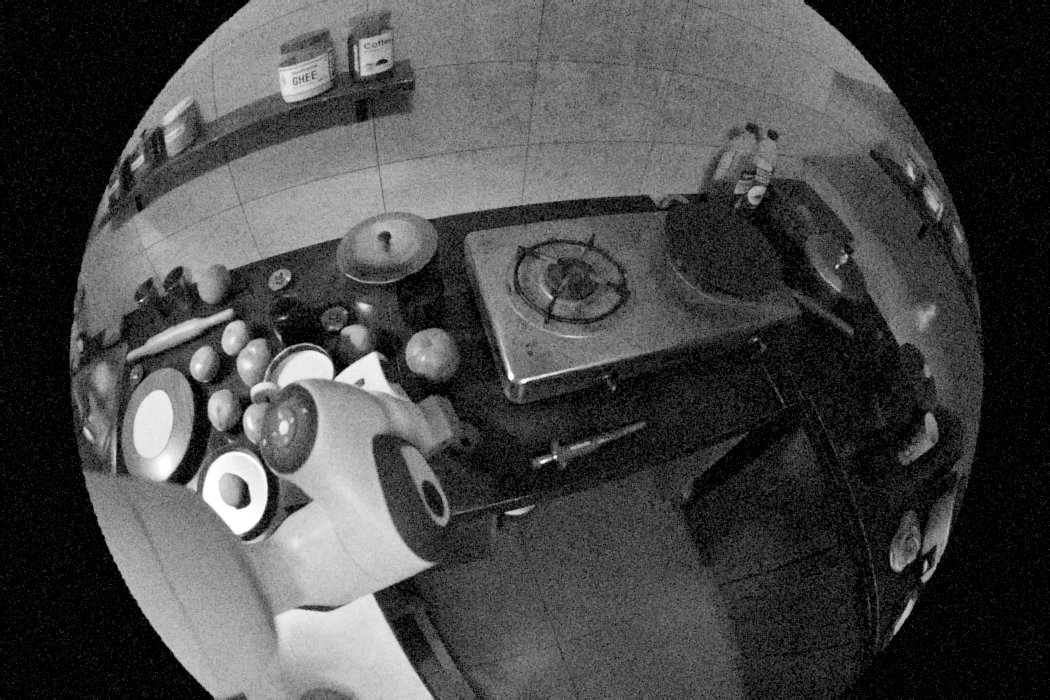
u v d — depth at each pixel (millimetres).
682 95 796
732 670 1122
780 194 990
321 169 724
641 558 1369
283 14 394
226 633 98
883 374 798
